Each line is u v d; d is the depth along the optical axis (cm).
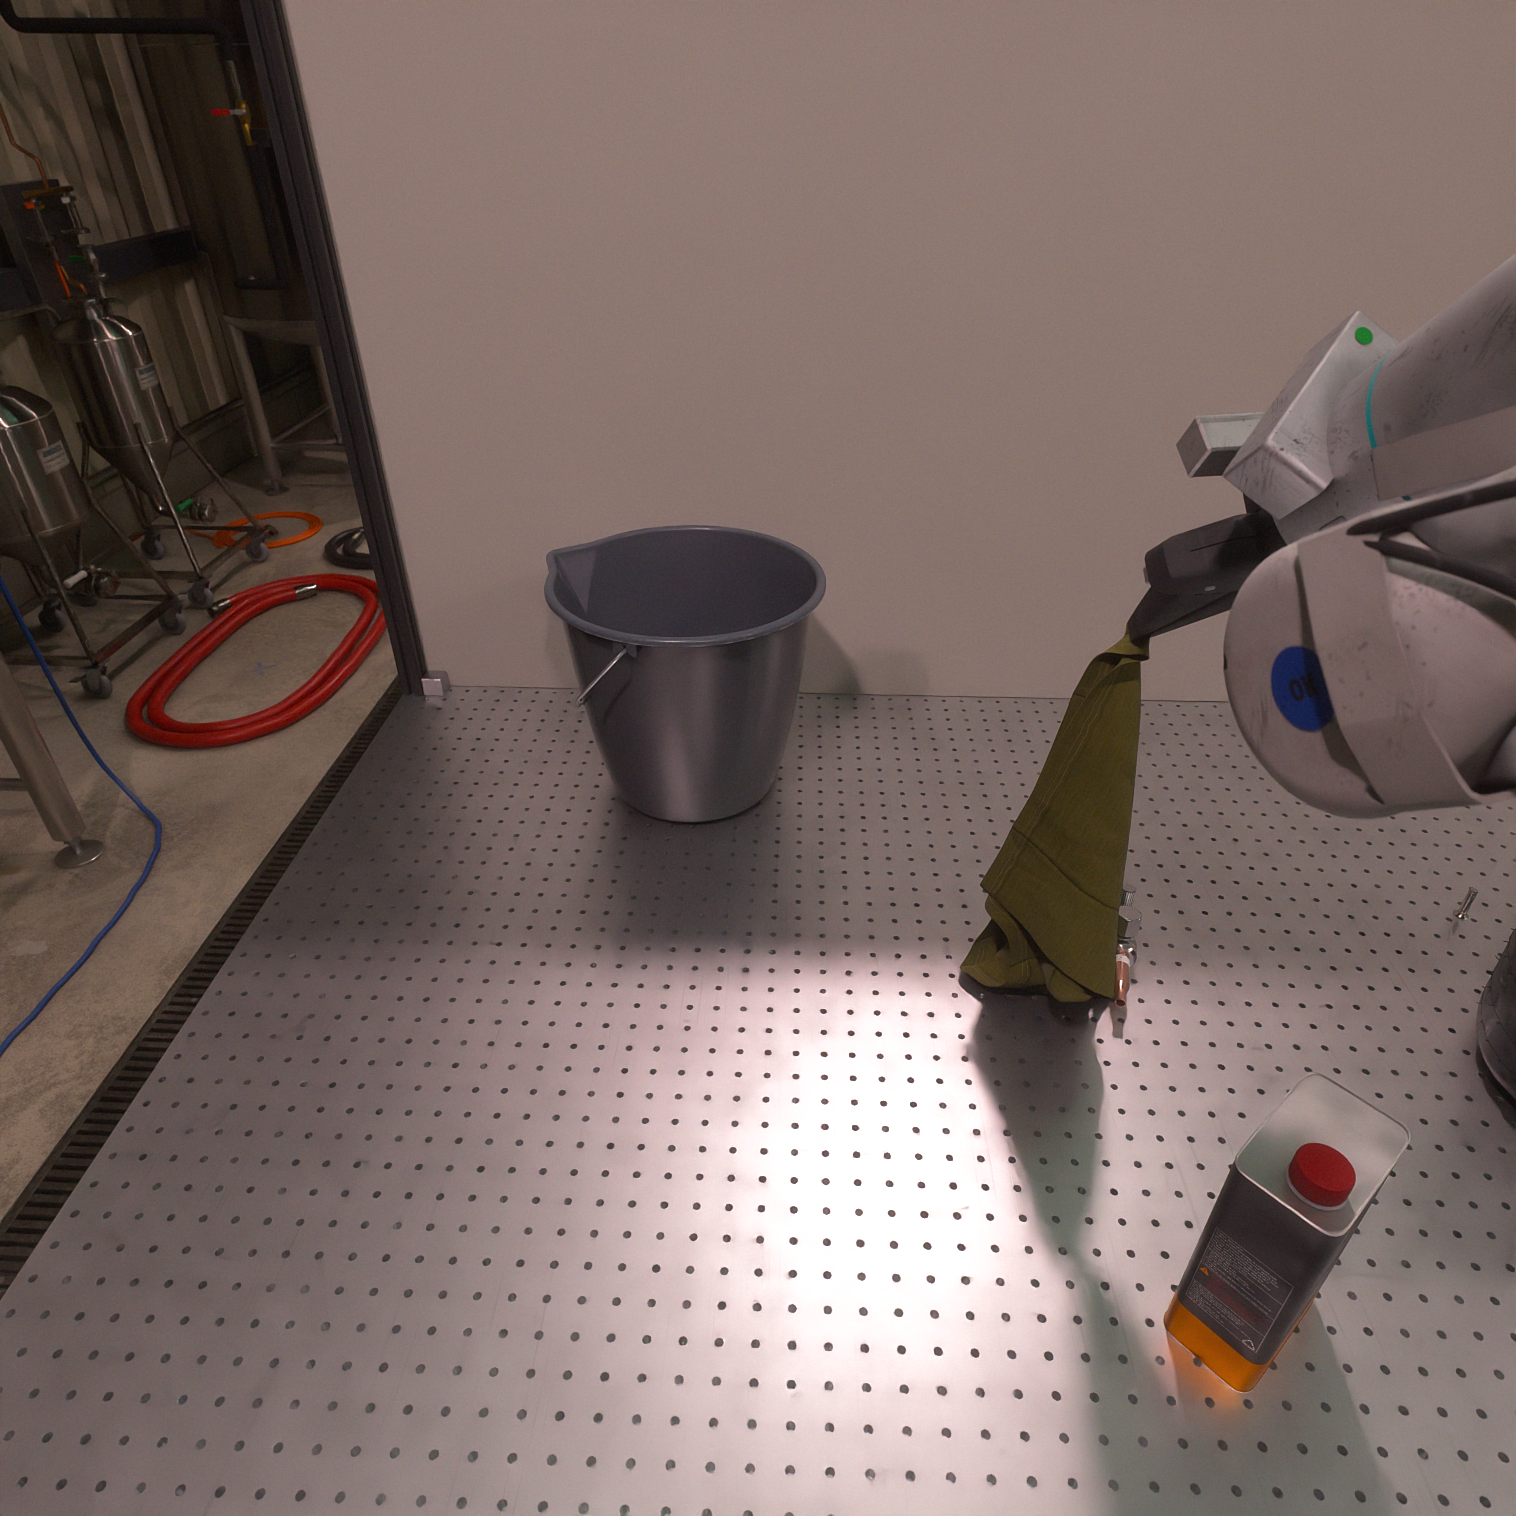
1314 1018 92.9
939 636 136.4
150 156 451.9
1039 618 134.3
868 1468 62.7
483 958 99.1
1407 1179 79.3
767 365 117.2
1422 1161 80.6
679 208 108.4
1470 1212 77.0
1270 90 100.4
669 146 105.1
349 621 362.1
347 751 292.0
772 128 103.9
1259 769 126.7
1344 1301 71.4
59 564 389.6
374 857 112.0
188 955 223.6
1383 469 42.4
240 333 435.0
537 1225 76.0
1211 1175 79.6
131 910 235.7
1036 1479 62.2
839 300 113.0
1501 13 96.3
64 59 399.2
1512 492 25.7
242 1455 63.3
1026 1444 63.8
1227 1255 62.3
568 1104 85.0
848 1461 63.0
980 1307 71.0
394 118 104.7
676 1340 69.1
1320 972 97.8
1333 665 31.5
